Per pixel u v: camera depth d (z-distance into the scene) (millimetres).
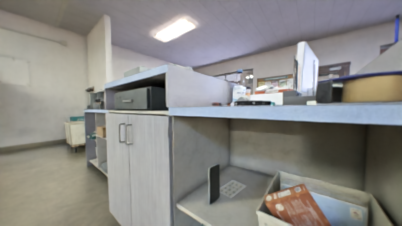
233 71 6238
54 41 3575
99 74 3496
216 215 550
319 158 712
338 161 668
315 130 717
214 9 3018
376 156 510
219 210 577
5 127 3028
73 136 2832
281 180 655
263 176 854
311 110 289
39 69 3389
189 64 6870
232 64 6254
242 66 5970
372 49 3724
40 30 3388
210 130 827
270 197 452
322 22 3524
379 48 3650
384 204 447
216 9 3018
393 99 273
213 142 856
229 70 6358
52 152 2910
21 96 3187
